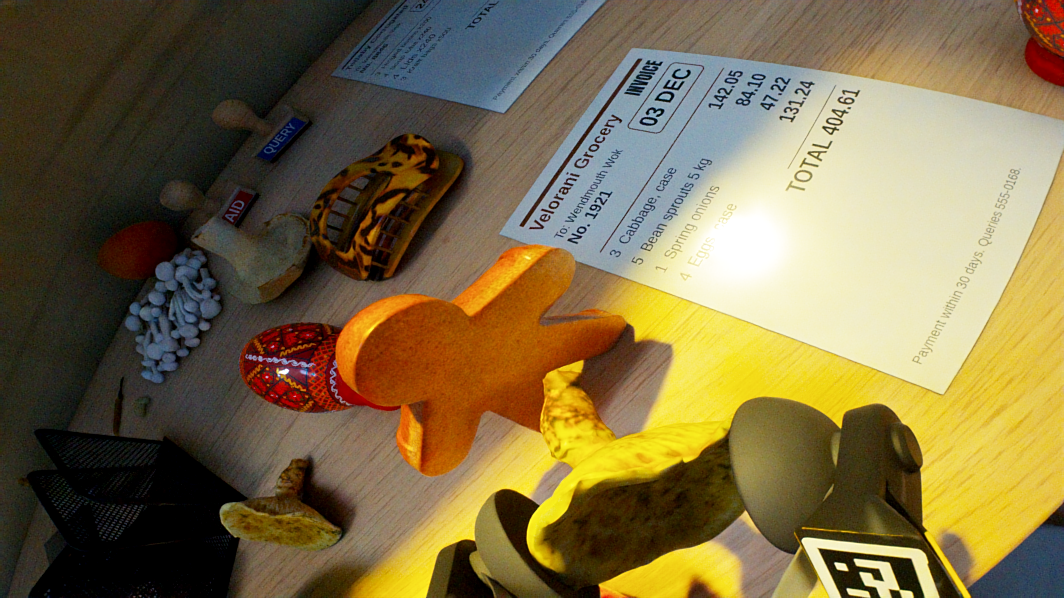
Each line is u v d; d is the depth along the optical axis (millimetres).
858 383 189
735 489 132
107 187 414
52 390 489
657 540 127
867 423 85
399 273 316
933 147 195
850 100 217
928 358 178
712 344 221
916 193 195
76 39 318
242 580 315
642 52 278
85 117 363
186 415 391
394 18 411
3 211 362
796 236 215
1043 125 173
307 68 460
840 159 213
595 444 134
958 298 178
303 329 271
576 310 255
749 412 98
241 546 323
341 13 440
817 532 67
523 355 190
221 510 263
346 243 347
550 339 198
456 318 158
